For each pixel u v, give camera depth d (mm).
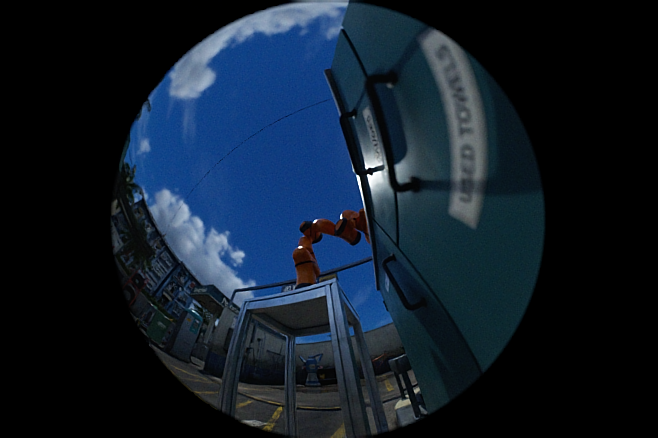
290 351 446
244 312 362
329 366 3624
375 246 471
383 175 228
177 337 900
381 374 2520
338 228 716
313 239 1036
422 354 168
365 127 212
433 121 74
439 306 128
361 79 132
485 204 53
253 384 1395
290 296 388
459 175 72
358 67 116
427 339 155
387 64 72
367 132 214
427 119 79
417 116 89
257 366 2349
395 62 62
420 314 191
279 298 392
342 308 304
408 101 87
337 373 153
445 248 114
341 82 193
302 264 693
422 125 89
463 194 74
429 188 120
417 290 200
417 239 176
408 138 120
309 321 515
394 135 143
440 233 119
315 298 355
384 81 87
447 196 95
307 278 627
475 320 56
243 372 1748
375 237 429
